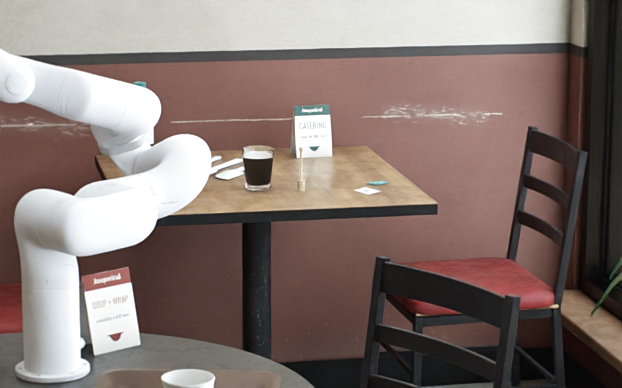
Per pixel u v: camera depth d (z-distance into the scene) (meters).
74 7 5.034
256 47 5.163
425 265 5.004
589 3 5.231
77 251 3.021
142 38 5.090
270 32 5.162
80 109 3.185
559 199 4.882
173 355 3.258
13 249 5.139
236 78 5.169
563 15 5.332
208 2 5.108
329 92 5.234
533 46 5.333
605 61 5.234
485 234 5.423
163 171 3.230
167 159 3.245
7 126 5.063
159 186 3.213
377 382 3.649
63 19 5.034
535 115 5.378
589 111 5.266
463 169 5.367
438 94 5.303
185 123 5.166
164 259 5.236
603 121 5.271
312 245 5.319
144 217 3.095
